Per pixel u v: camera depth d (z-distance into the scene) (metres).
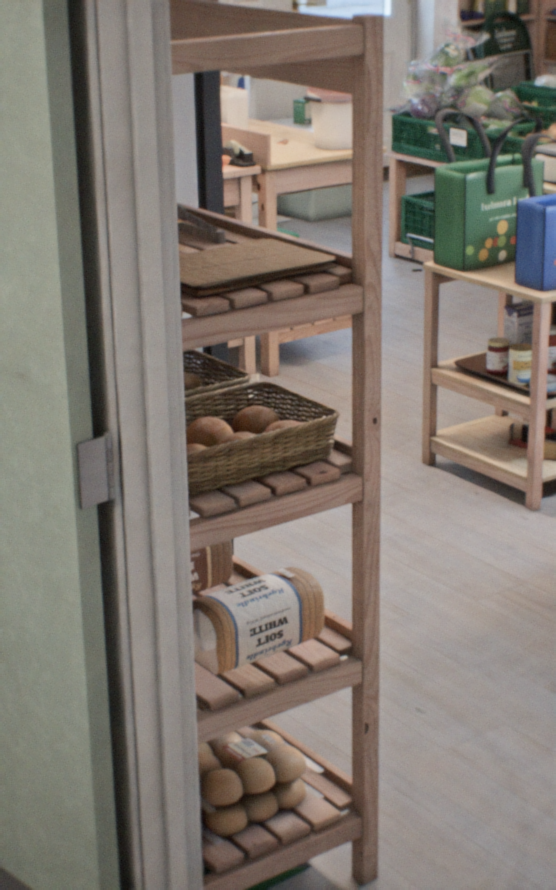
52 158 2.154
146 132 2.223
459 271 4.822
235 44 2.389
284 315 2.584
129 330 2.310
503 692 3.762
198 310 2.501
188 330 2.481
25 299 2.282
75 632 2.414
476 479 5.017
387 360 6.180
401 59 9.546
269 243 2.793
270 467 2.743
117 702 2.525
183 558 2.484
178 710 2.547
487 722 3.635
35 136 2.167
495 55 9.298
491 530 4.645
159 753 2.564
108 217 2.243
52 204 2.179
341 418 5.565
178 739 2.563
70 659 2.444
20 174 2.214
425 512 4.776
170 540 2.444
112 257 2.260
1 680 2.608
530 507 4.772
